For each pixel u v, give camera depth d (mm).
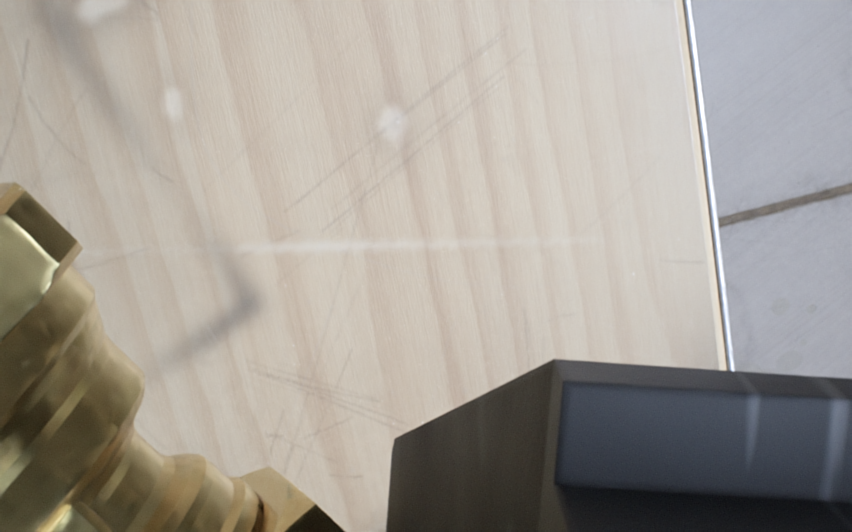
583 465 96
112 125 393
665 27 414
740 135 1443
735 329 1517
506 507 111
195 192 404
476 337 435
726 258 1486
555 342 441
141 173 399
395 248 421
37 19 379
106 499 163
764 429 96
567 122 418
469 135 413
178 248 408
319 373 430
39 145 391
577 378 96
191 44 389
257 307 419
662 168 428
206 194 404
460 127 412
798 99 1441
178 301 414
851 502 96
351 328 427
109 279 407
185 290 413
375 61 401
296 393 430
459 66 406
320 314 423
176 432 427
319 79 399
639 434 96
